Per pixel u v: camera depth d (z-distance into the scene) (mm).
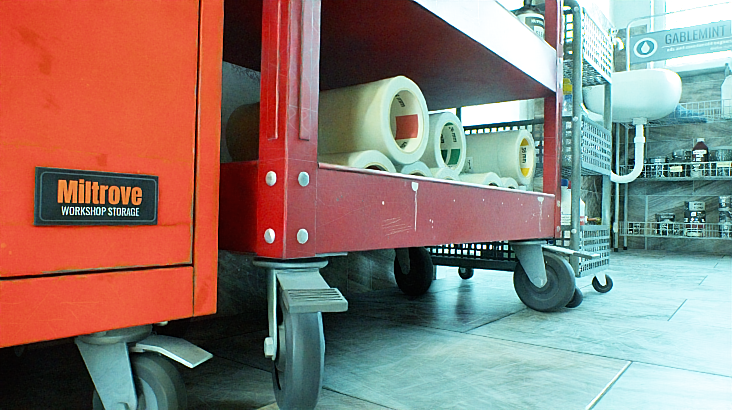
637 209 3272
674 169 2827
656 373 621
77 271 328
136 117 359
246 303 947
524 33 893
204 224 404
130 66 355
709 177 2738
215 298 413
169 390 384
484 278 1565
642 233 3252
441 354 695
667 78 2397
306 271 483
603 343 770
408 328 852
